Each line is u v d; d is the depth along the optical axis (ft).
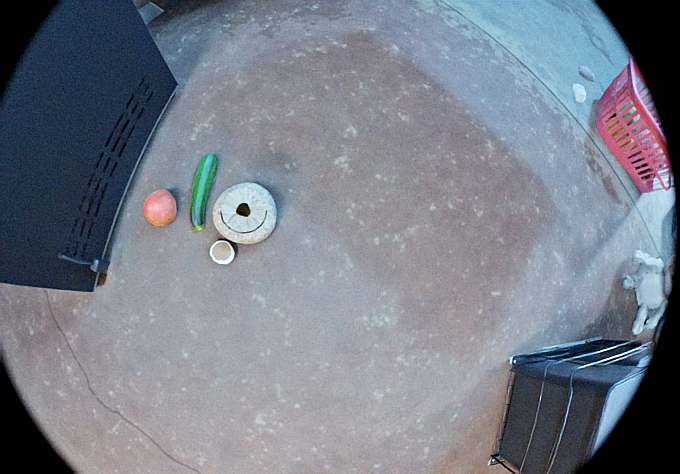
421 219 2.366
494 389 2.095
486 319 2.221
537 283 2.299
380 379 2.101
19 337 1.916
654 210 2.596
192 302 2.157
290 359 2.109
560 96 2.795
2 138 0.832
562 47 3.056
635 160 2.501
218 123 2.465
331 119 2.510
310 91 2.563
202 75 2.573
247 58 2.627
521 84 2.762
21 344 1.902
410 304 2.228
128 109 1.871
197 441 1.911
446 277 2.280
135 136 2.084
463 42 2.830
